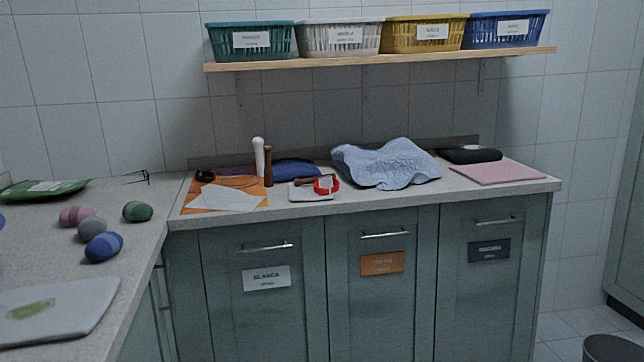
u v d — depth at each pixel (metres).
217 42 1.337
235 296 1.364
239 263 1.334
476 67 1.794
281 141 1.744
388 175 1.460
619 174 2.070
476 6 1.720
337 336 1.466
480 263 1.488
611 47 1.871
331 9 1.629
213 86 1.638
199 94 1.637
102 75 1.563
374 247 1.399
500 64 1.808
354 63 1.404
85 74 1.553
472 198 1.363
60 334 0.723
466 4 1.711
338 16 1.641
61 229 1.187
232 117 1.683
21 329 0.746
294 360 1.474
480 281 1.510
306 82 1.692
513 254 1.500
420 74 1.762
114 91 1.585
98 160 1.646
